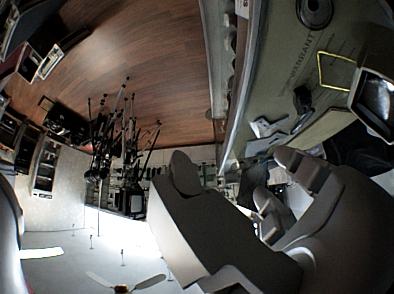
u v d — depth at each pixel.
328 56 0.056
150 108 1.421
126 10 0.388
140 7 0.395
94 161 0.868
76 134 1.325
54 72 0.578
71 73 0.690
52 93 0.790
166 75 0.980
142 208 1.057
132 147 1.257
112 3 0.306
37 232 0.785
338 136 0.490
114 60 0.736
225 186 1.100
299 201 1.310
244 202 0.558
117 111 1.400
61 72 0.623
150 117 1.606
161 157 2.583
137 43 0.647
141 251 1.874
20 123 0.766
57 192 1.735
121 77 0.922
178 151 0.077
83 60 0.628
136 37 0.599
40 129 1.385
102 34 0.492
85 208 2.492
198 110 1.510
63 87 0.794
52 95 0.816
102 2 0.270
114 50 0.651
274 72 0.100
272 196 0.101
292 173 0.080
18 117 0.763
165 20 0.515
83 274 0.643
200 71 0.955
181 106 1.424
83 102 1.109
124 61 0.771
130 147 1.237
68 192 2.073
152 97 1.241
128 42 0.621
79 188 2.470
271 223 0.070
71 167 2.321
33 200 1.003
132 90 1.104
